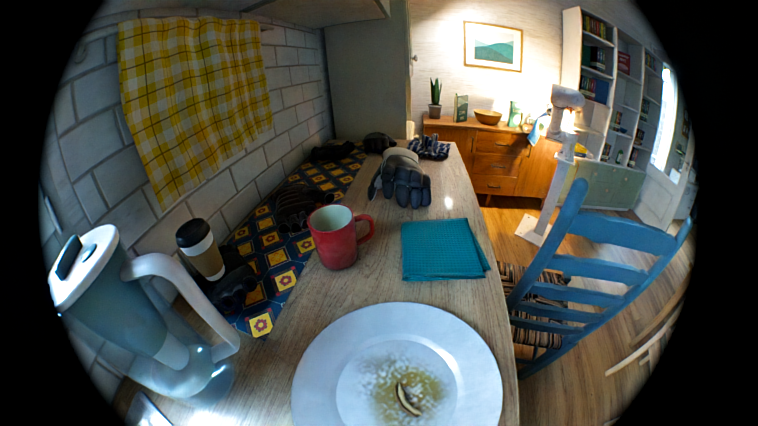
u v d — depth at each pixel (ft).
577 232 0.940
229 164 1.546
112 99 0.530
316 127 3.037
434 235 1.424
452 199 1.822
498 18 4.395
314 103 2.894
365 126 3.472
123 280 0.310
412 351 0.812
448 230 1.452
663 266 0.544
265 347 0.846
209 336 0.849
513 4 3.971
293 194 1.801
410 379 0.701
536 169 5.368
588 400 1.382
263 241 1.513
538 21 3.985
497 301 0.970
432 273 1.158
